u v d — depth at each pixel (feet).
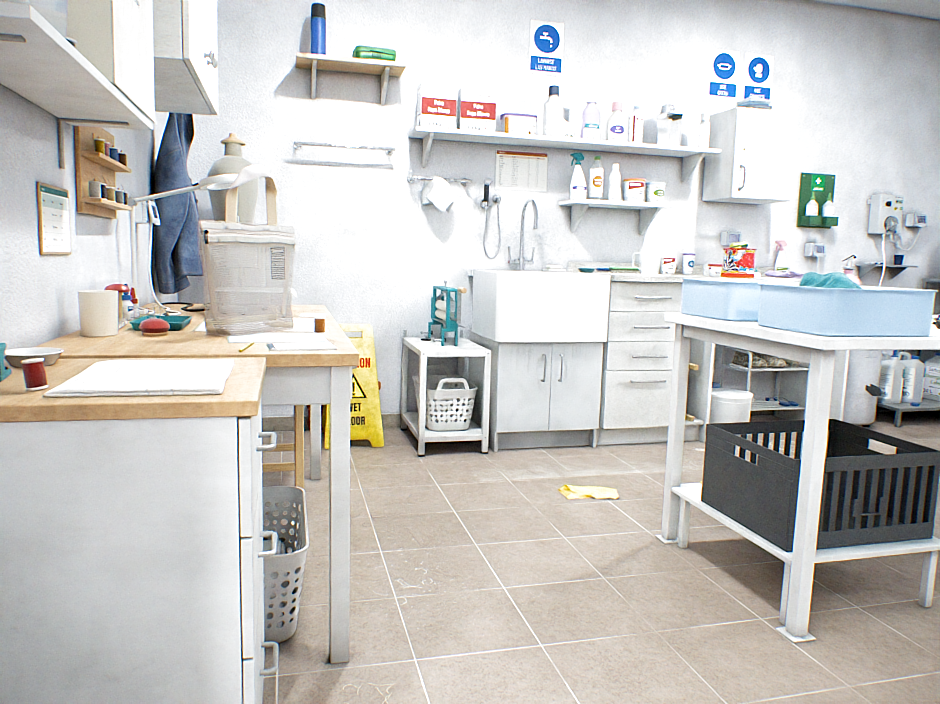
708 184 13.904
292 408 12.659
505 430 11.654
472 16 12.533
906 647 5.978
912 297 5.876
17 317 4.790
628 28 13.278
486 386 11.437
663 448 12.242
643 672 5.528
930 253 15.710
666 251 14.082
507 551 7.758
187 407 3.383
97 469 3.334
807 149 14.577
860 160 14.933
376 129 12.382
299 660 5.560
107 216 7.046
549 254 13.480
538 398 11.725
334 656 5.522
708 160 13.897
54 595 3.359
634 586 6.999
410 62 12.374
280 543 6.946
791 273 13.682
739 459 6.941
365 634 5.973
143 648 3.496
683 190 13.999
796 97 14.355
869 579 7.282
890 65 14.812
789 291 6.139
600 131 13.409
